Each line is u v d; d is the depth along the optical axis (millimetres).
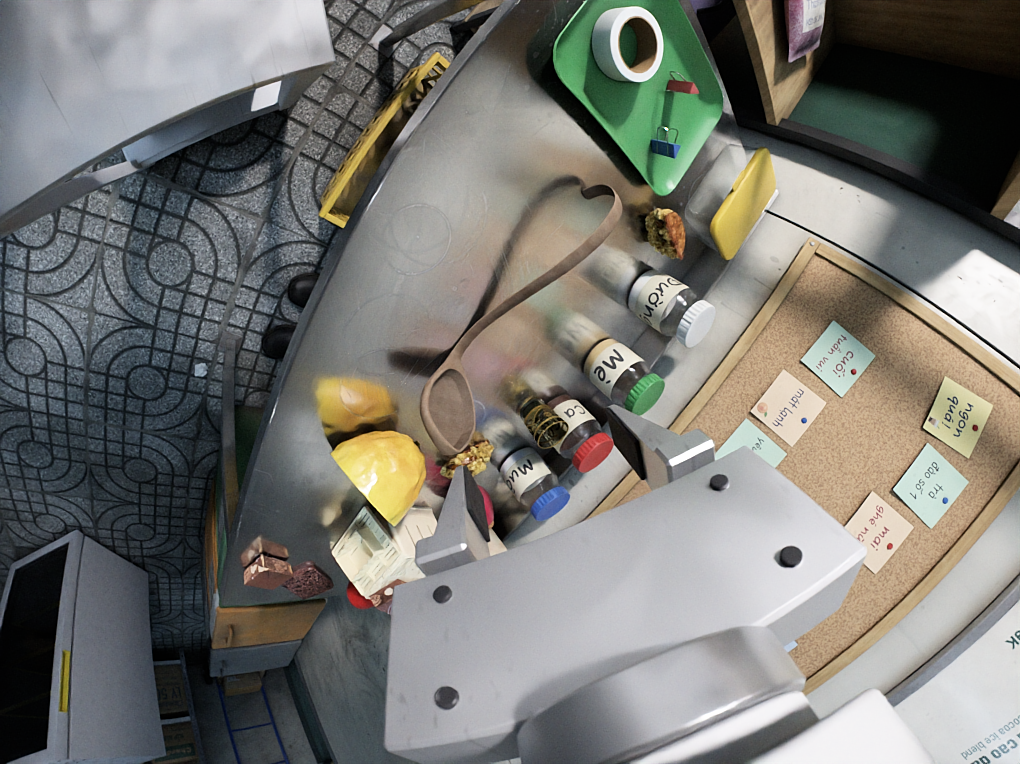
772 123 423
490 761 75
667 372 554
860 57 320
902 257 324
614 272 449
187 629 1586
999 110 187
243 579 433
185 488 1111
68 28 74
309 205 841
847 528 332
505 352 438
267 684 2128
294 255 904
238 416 1025
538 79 243
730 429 465
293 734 1910
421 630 94
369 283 294
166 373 858
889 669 251
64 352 614
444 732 65
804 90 394
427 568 119
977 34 164
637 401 474
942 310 286
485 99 238
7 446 577
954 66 218
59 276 520
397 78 732
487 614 93
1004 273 220
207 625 1028
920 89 261
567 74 246
